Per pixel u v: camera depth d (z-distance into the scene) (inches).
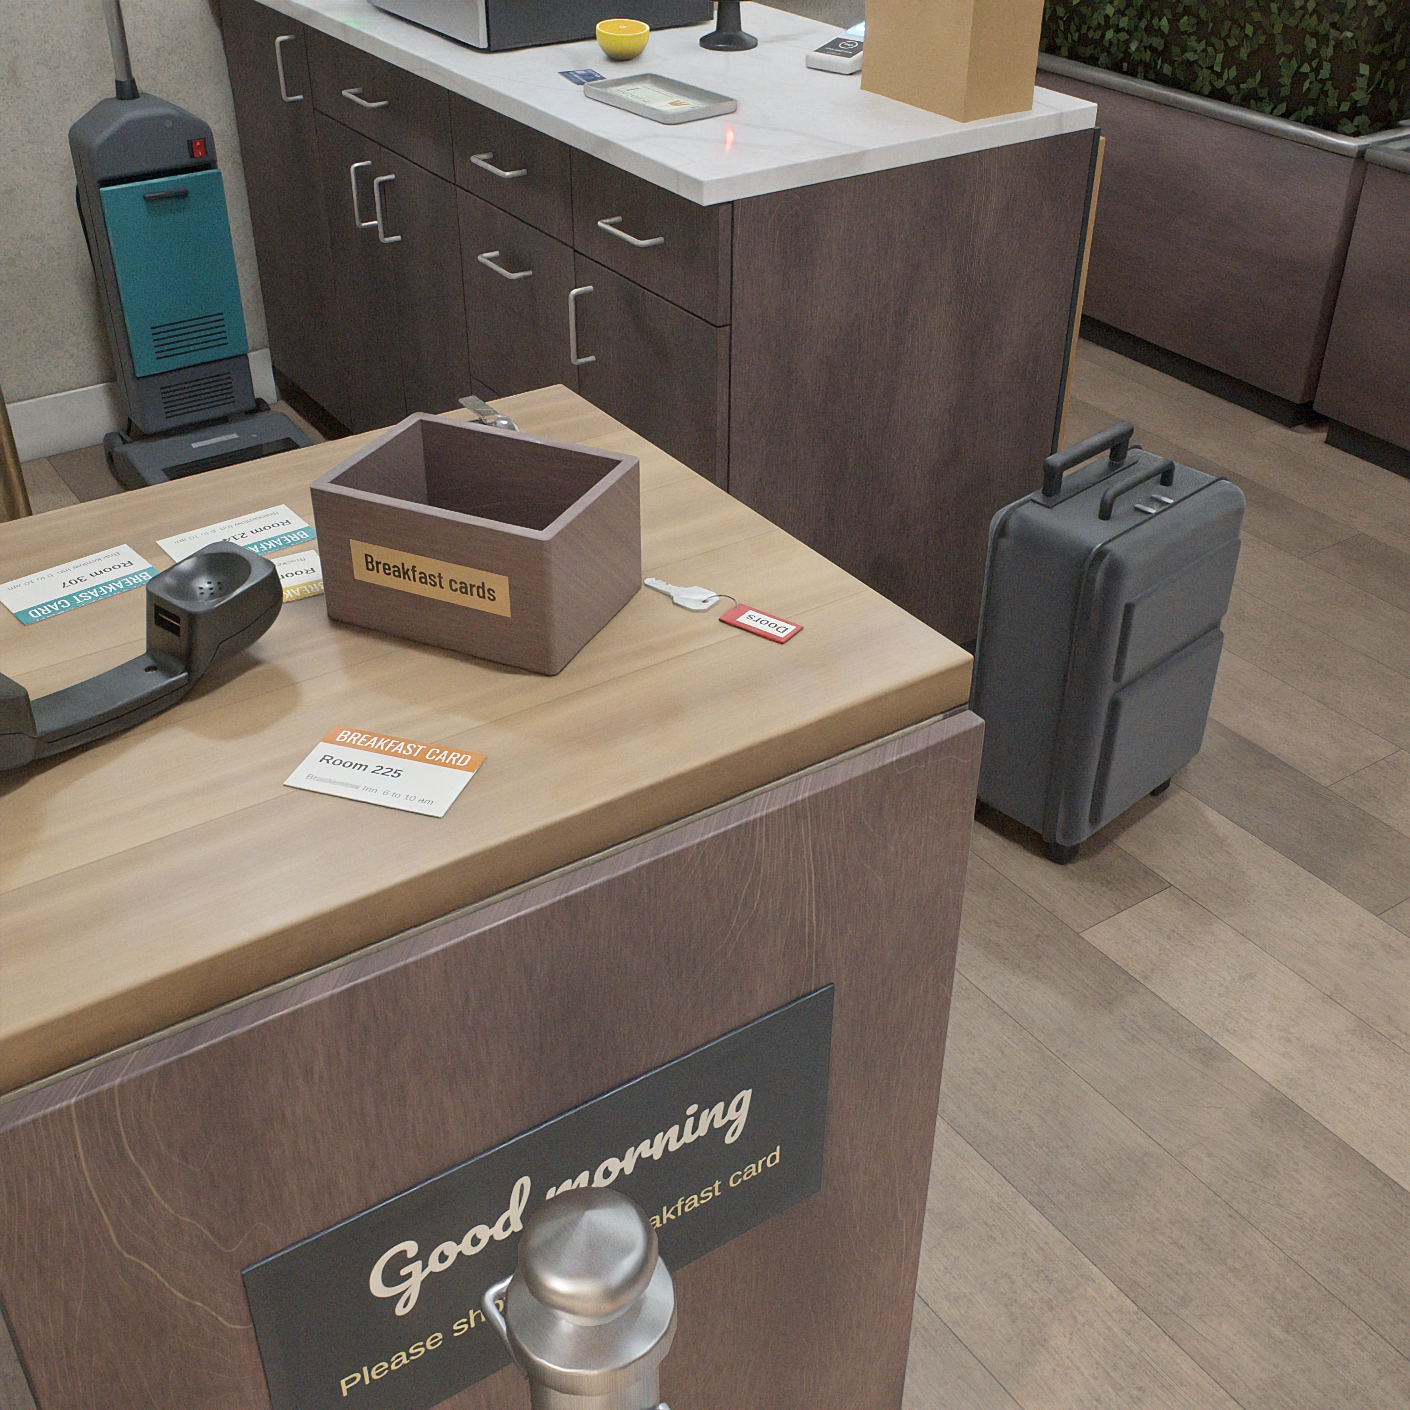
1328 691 105.52
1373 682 106.42
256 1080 29.29
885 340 87.66
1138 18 140.51
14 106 120.25
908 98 87.81
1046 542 81.64
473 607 35.29
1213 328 141.00
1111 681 83.38
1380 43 124.18
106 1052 28.00
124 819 31.27
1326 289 130.72
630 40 94.11
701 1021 35.82
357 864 30.19
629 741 33.47
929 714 36.30
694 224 79.91
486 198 97.44
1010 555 83.38
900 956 39.00
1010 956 84.82
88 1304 29.54
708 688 35.10
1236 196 134.86
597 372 92.69
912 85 87.32
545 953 31.98
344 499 35.28
